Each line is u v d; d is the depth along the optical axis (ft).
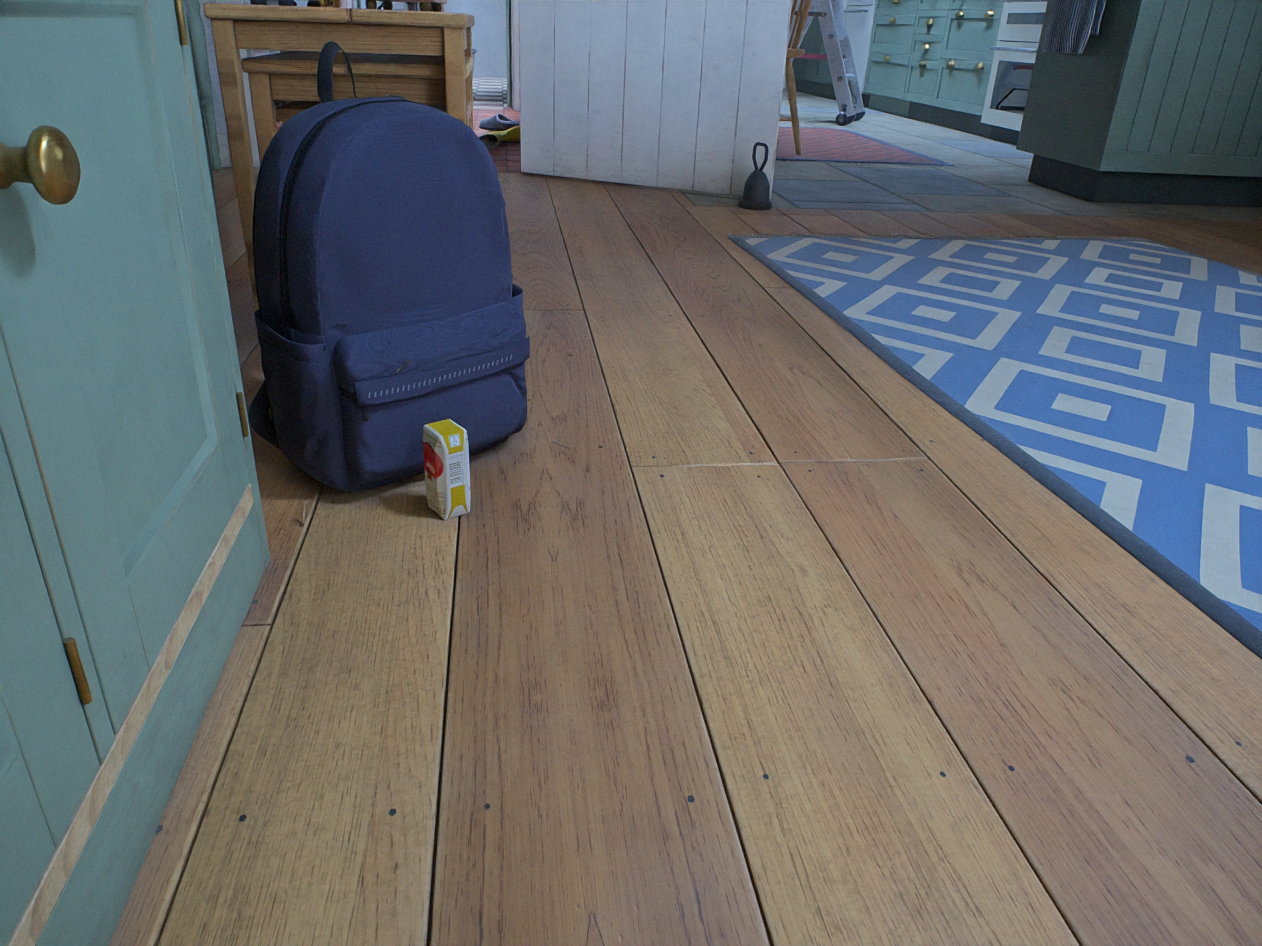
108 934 1.759
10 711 1.434
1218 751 2.413
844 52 19.489
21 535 1.480
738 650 2.724
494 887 1.941
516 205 9.066
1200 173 10.862
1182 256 8.241
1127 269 7.626
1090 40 10.767
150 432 2.106
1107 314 6.282
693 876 1.989
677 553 3.210
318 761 2.245
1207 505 3.694
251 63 3.902
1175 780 2.309
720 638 2.773
